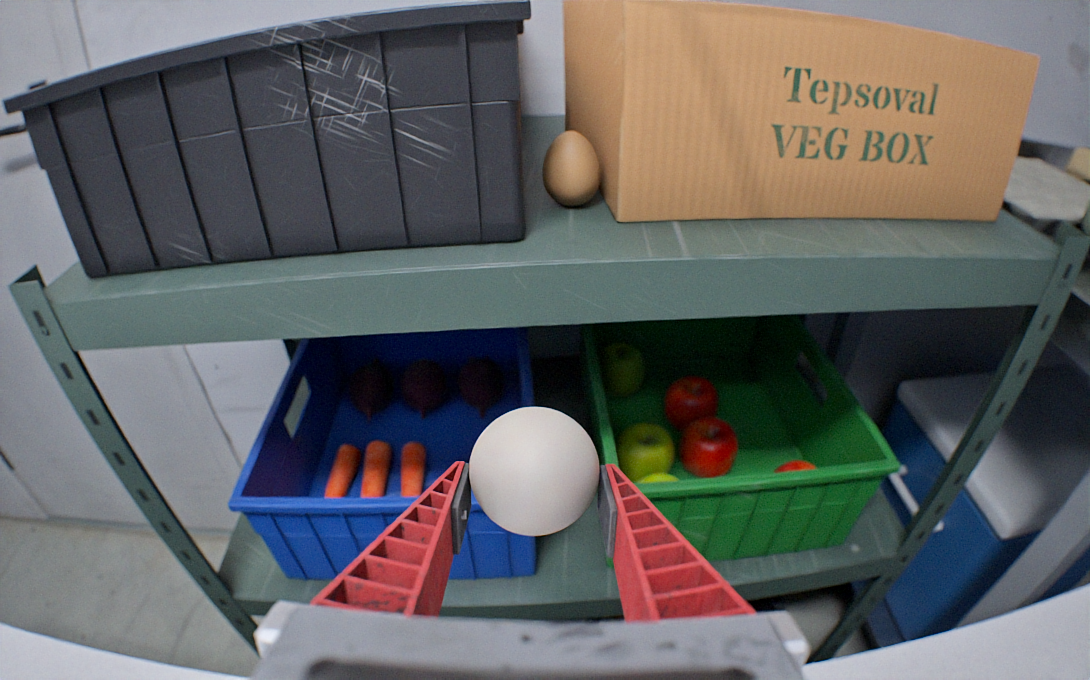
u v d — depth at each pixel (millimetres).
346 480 679
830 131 338
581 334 838
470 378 783
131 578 1102
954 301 348
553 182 382
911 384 783
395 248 356
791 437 726
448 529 148
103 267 345
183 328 346
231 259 351
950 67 308
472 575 568
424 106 301
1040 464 608
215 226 337
